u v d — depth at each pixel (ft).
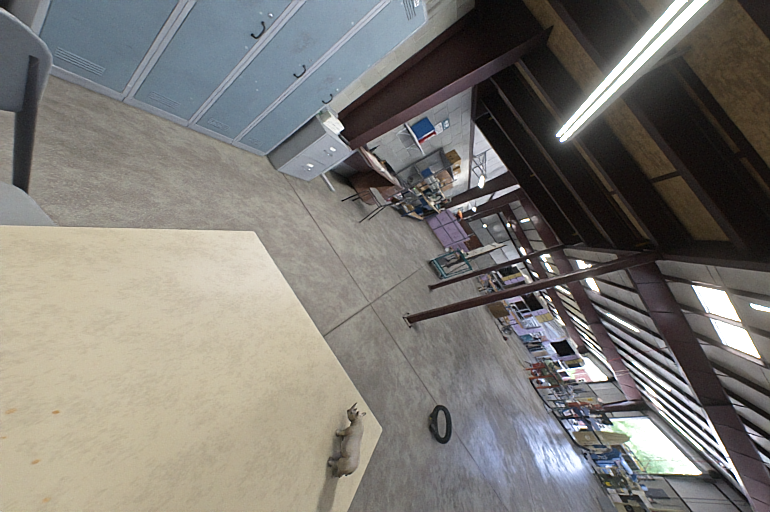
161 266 1.188
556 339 62.488
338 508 1.216
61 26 2.945
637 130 5.270
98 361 0.850
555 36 5.642
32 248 0.875
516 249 94.772
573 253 44.799
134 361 0.923
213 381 1.092
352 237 8.873
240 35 3.741
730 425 24.863
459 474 5.858
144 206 3.379
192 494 0.852
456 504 5.146
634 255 6.042
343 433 1.406
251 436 1.091
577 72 5.722
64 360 0.792
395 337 7.180
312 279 5.525
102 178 3.145
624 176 6.094
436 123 10.864
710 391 24.901
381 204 10.096
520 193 48.608
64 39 3.064
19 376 0.710
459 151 15.427
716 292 20.197
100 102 3.737
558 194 9.870
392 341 6.897
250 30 3.726
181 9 3.200
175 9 3.178
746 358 19.931
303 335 1.667
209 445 0.960
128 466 0.776
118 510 0.717
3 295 0.768
